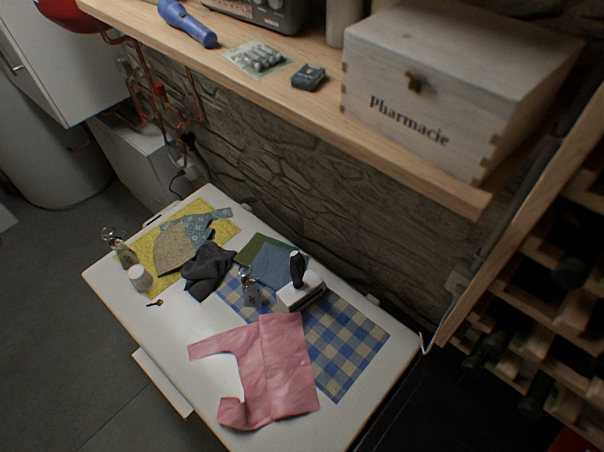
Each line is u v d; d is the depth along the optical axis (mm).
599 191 364
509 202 727
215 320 1143
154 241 1332
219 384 1027
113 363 1933
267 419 962
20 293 2209
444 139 435
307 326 1119
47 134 2168
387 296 1299
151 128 1838
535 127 491
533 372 999
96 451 1688
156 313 1164
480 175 427
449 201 453
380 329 1104
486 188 444
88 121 2091
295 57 647
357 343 1081
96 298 2170
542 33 427
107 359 1947
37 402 1827
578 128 324
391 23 455
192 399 1005
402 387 1013
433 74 397
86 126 2412
